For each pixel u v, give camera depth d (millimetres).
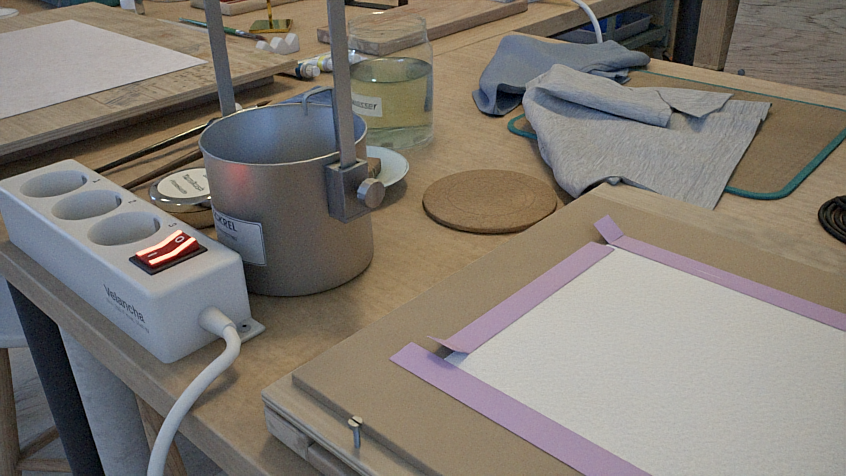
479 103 724
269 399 333
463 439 299
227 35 977
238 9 1071
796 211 525
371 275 468
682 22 1410
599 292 384
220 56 463
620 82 757
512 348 347
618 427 301
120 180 599
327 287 451
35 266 488
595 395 318
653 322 361
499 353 344
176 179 543
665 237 432
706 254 415
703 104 681
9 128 628
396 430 304
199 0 1105
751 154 603
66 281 464
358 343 354
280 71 768
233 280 411
